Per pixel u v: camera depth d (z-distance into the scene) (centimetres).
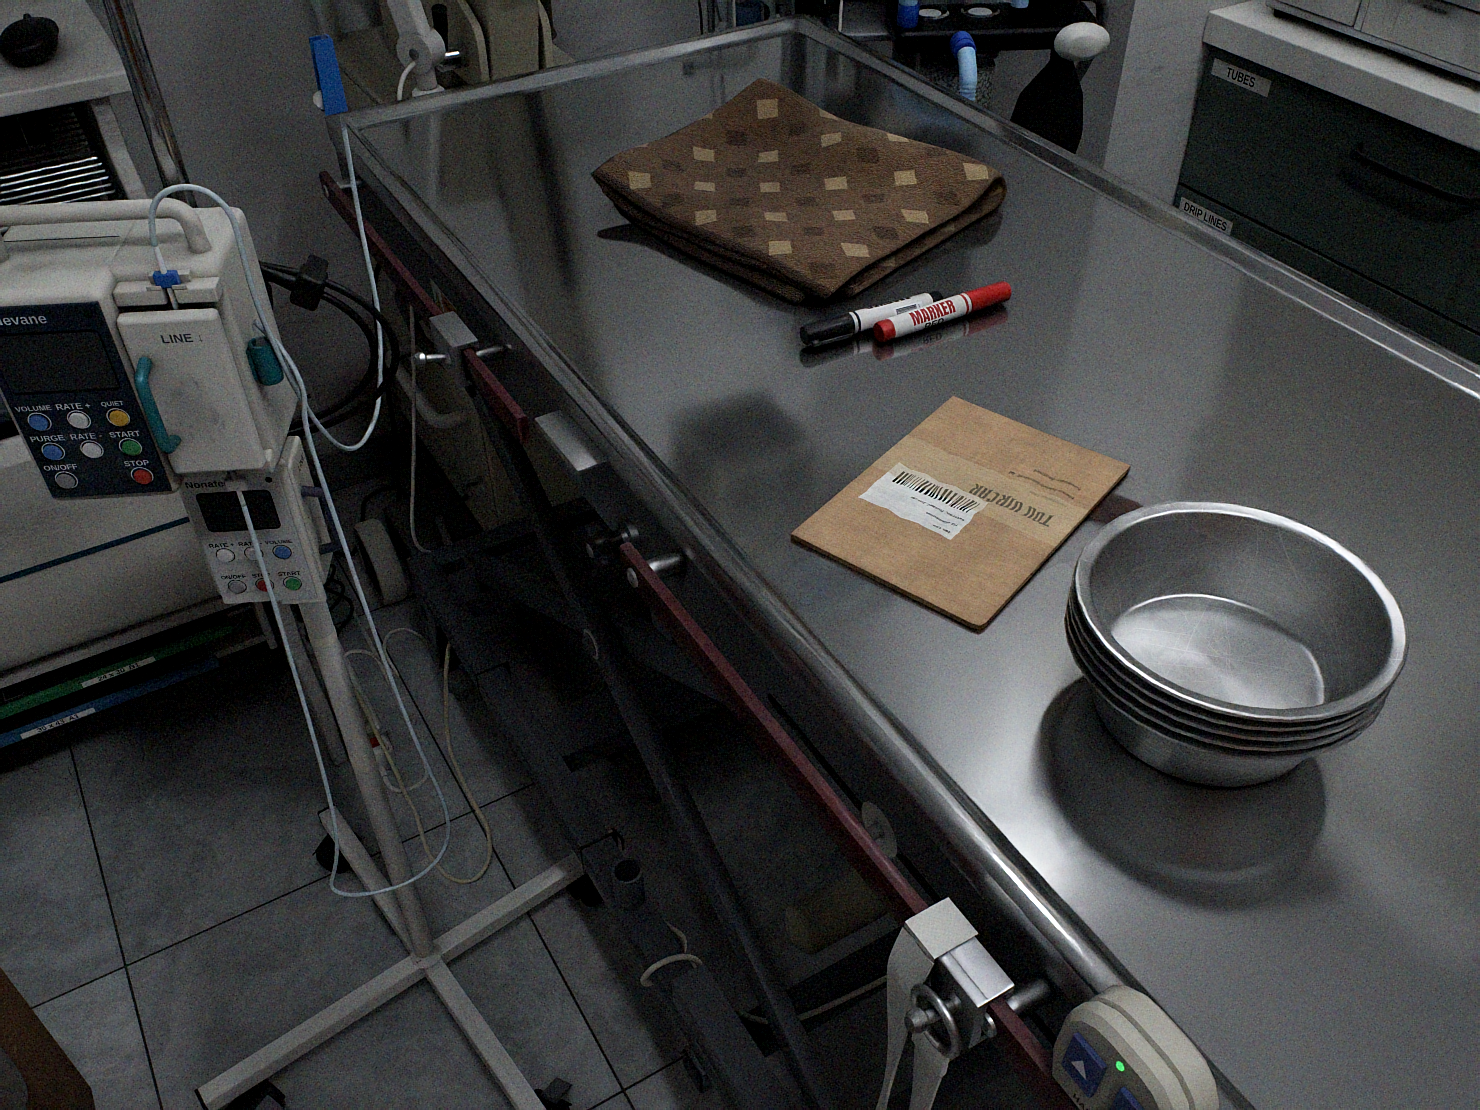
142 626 176.7
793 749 74.3
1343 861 65.7
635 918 142.1
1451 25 162.2
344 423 240.3
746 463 91.9
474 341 107.6
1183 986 60.5
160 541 165.8
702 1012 128.7
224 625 186.5
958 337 104.6
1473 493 88.4
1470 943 62.1
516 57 164.8
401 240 128.7
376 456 247.0
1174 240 116.7
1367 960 61.4
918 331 105.3
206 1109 146.9
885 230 113.9
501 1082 148.0
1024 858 66.0
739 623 83.8
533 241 118.0
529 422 111.0
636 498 93.1
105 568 163.9
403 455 250.2
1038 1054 60.1
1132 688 65.5
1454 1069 57.2
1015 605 80.4
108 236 85.5
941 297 106.5
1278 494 88.7
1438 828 67.3
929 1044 64.3
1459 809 68.2
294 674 106.1
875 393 98.6
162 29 186.2
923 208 117.1
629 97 143.8
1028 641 78.0
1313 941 62.2
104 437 87.1
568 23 217.7
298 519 101.6
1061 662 76.6
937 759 71.0
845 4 177.2
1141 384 99.1
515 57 164.8
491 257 115.7
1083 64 174.5
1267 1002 59.8
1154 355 102.2
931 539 84.6
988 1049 123.8
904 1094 120.5
